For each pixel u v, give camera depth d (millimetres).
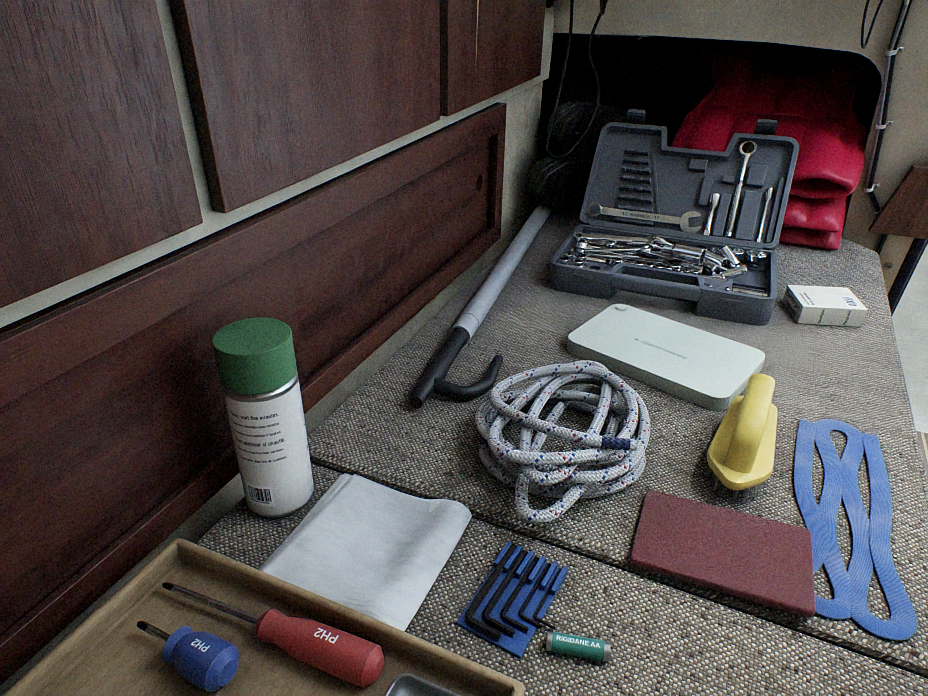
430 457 724
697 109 1381
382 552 602
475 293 1076
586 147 1360
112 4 445
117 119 465
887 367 897
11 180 411
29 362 450
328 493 670
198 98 530
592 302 1053
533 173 1298
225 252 594
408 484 690
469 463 717
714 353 883
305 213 687
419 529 618
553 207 1399
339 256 794
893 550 623
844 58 1404
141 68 474
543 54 1281
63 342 469
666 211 1212
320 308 782
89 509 535
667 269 1056
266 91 592
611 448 640
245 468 614
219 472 656
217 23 526
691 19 1195
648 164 1232
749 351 889
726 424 724
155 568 561
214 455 657
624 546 620
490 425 737
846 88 1329
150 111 488
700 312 1014
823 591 581
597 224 1222
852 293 1021
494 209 1199
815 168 1190
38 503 492
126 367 535
